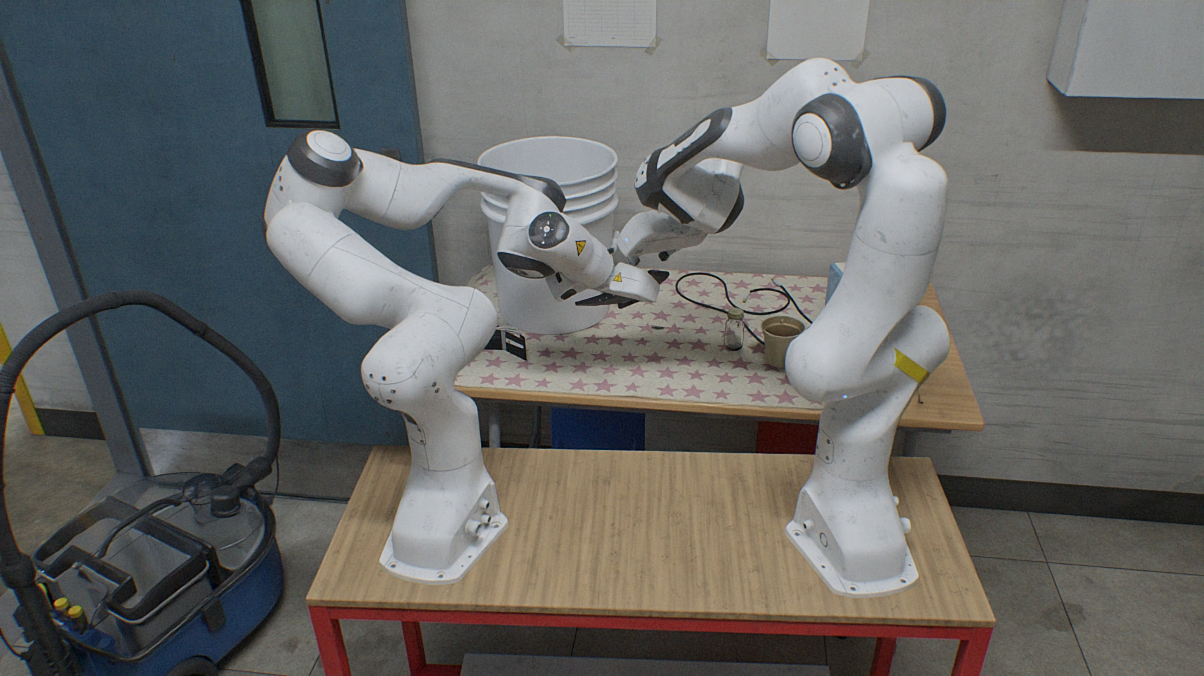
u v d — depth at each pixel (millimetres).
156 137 2136
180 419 2577
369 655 2174
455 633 2227
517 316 2039
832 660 2141
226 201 2198
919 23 1963
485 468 1473
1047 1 1907
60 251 2382
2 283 2667
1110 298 2219
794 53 2029
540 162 2112
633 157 2205
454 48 2130
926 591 1356
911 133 1151
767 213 2230
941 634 1329
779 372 1893
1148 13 1757
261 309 2345
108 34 2023
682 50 2061
